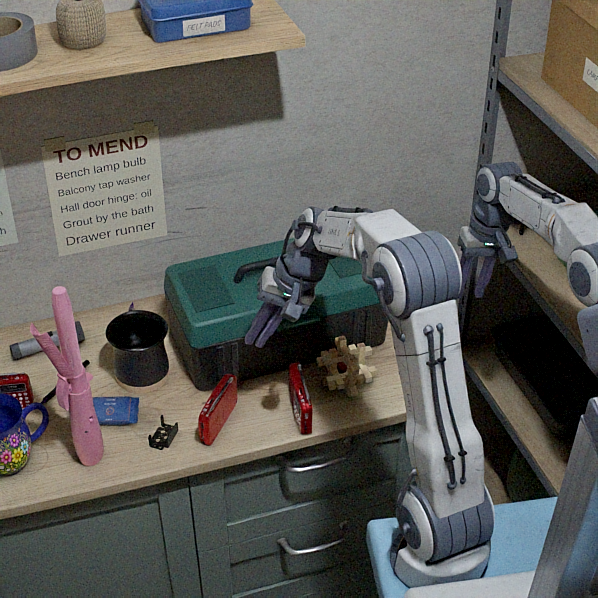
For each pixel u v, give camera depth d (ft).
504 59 6.286
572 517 3.339
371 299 5.931
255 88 5.913
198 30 5.005
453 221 7.101
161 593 6.243
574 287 4.786
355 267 5.979
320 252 4.791
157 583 6.163
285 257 4.908
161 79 5.667
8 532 5.432
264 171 6.299
